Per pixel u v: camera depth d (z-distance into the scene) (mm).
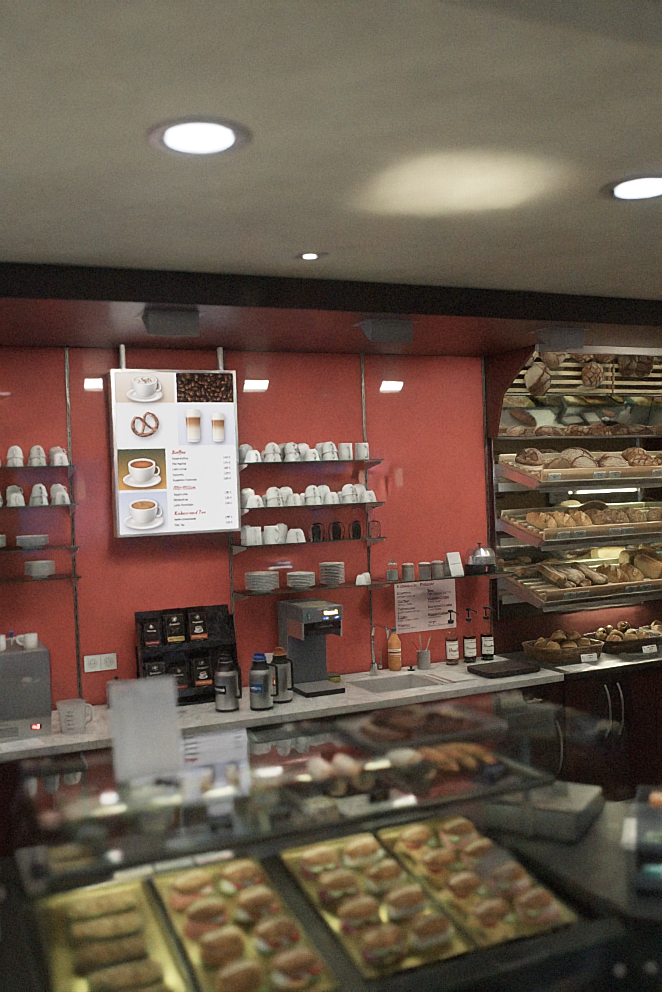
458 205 3015
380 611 5562
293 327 4510
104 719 4569
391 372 5600
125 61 1898
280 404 5314
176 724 2070
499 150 2510
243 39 1824
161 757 2043
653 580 5775
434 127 2329
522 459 5697
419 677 5306
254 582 5043
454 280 4175
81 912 2388
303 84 2046
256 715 4554
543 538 5464
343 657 5463
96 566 4895
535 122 2314
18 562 4738
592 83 2085
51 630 4801
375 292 4159
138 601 4983
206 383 4997
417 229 3293
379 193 2860
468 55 1928
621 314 4719
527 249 3639
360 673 5463
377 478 5558
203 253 3526
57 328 4281
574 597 5538
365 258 3702
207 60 1910
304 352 5375
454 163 2605
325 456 5194
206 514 4994
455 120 2286
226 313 4075
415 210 3057
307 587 5186
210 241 3355
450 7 1724
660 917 2294
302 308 4018
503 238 3457
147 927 2385
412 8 1723
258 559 5257
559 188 2864
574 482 5574
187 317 4021
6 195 2732
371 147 2457
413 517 5655
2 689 4198
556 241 3525
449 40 1858
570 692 5261
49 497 4801
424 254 3668
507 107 2213
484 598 5854
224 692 4629
